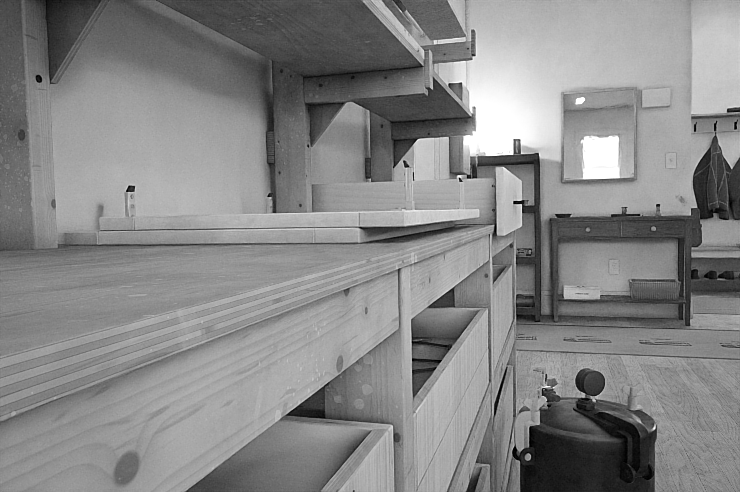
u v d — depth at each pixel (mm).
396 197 1576
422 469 733
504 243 1872
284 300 343
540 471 1376
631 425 1289
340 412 648
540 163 5017
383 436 562
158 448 247
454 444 960
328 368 430
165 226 810
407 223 724
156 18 1159
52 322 222
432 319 1454
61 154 935
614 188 4865
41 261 543
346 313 468
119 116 1060
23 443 185
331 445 595
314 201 1642
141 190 1115
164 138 1181
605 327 4484
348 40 1230
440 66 4001
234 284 330
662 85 4724
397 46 1282
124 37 1073
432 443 792
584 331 4356
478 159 4818
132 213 953
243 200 1477
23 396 175
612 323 4632
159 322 235
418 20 2017
